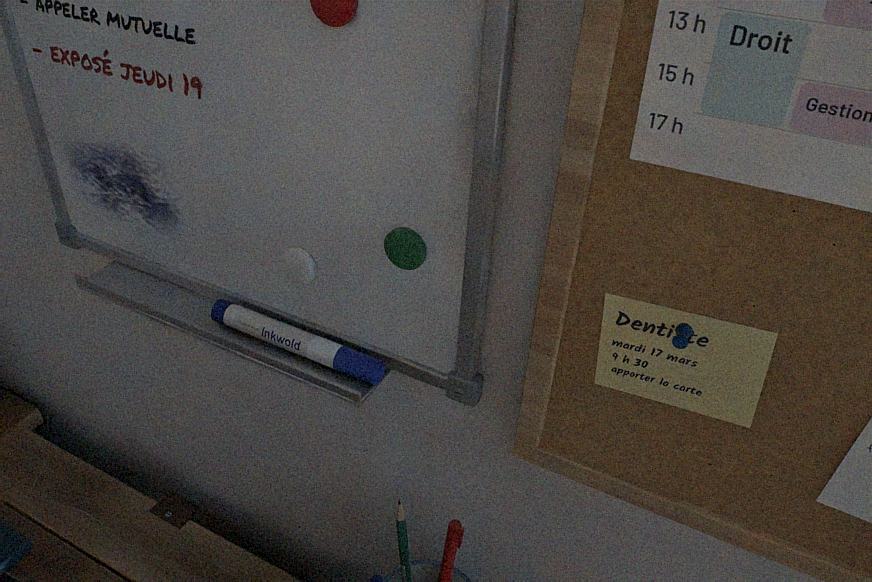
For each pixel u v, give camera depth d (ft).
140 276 1.825
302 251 1.517
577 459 1.452
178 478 2.478
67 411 2.637
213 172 1.539
